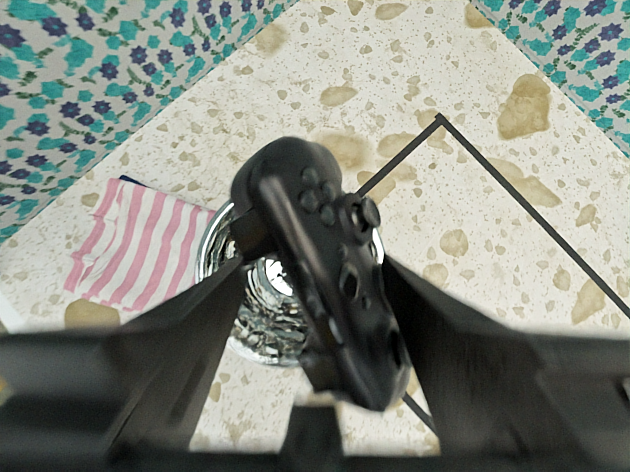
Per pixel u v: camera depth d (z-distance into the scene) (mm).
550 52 433
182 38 362
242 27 420
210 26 379
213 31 389
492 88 456
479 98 454
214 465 52
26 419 52
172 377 71
